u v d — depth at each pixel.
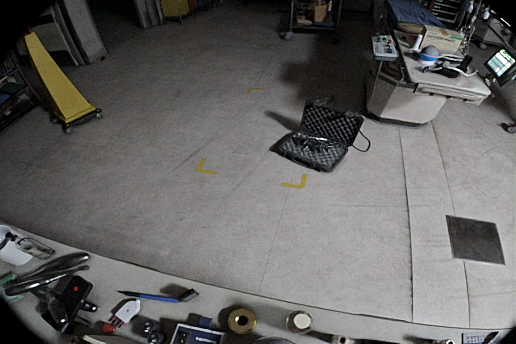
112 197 1.737
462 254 1.461
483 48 4.055
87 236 1.524
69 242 1.490
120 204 1.698
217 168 1.935
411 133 2.259
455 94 1.353
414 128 2.297
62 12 2.568
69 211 1.647
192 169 1.925
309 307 0.505
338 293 1.322
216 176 1.880
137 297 0.511
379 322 0.482
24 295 0.490
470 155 2.075
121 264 0.560
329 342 0.458
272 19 4.628
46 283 0.485
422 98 1.988
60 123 2.338
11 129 2.296
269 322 0.485
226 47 3.583
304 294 1.320
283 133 2.230
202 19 4.656
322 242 1.528
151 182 1.834
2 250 0.475
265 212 1.669
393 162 1.999
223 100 2.584
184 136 2.190
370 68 2.564
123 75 3.006
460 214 1.664
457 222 1.619
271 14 4.895
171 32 4.124
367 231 1.580
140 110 2.464
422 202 1.735
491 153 2.100
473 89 1.352
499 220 1.626
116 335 0.455
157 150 2.067
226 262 1.437
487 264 1.411
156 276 0.544
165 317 0.486
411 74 1.437
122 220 1.612
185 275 1.380
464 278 1.359
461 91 1.362
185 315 0.490
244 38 3.852
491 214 1.661
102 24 4.754
